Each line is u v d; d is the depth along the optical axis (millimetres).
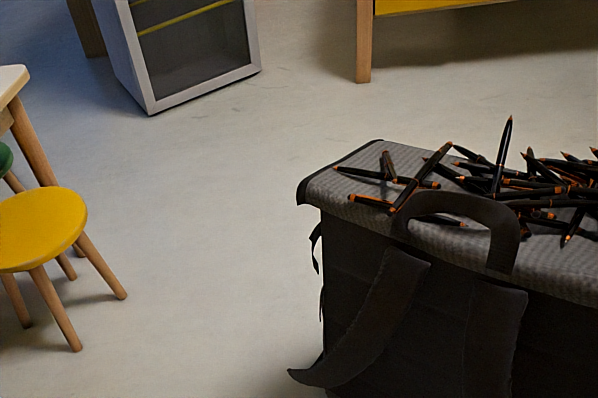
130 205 1612
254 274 1297
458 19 2006
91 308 1335
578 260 510
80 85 2328
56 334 1297
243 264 1329
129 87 2082
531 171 582
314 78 1923
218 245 1399
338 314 791
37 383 1202
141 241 1479
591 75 1575
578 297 499
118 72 2169
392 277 607
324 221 681
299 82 1926
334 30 2170
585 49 1679
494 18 1951
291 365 1092
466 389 595
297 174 1542
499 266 530
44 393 1178
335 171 671
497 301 538
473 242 555
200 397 1085
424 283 627
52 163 1895
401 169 677
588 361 546
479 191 616
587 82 1555
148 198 1617
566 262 510
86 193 1710
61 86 2365
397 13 1652
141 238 1488
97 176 1769
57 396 1164
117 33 1852
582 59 1644
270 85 1957
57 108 2212
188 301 1280
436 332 668
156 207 1576
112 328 1271
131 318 1281
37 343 1289
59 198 1168
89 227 1577
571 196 550
